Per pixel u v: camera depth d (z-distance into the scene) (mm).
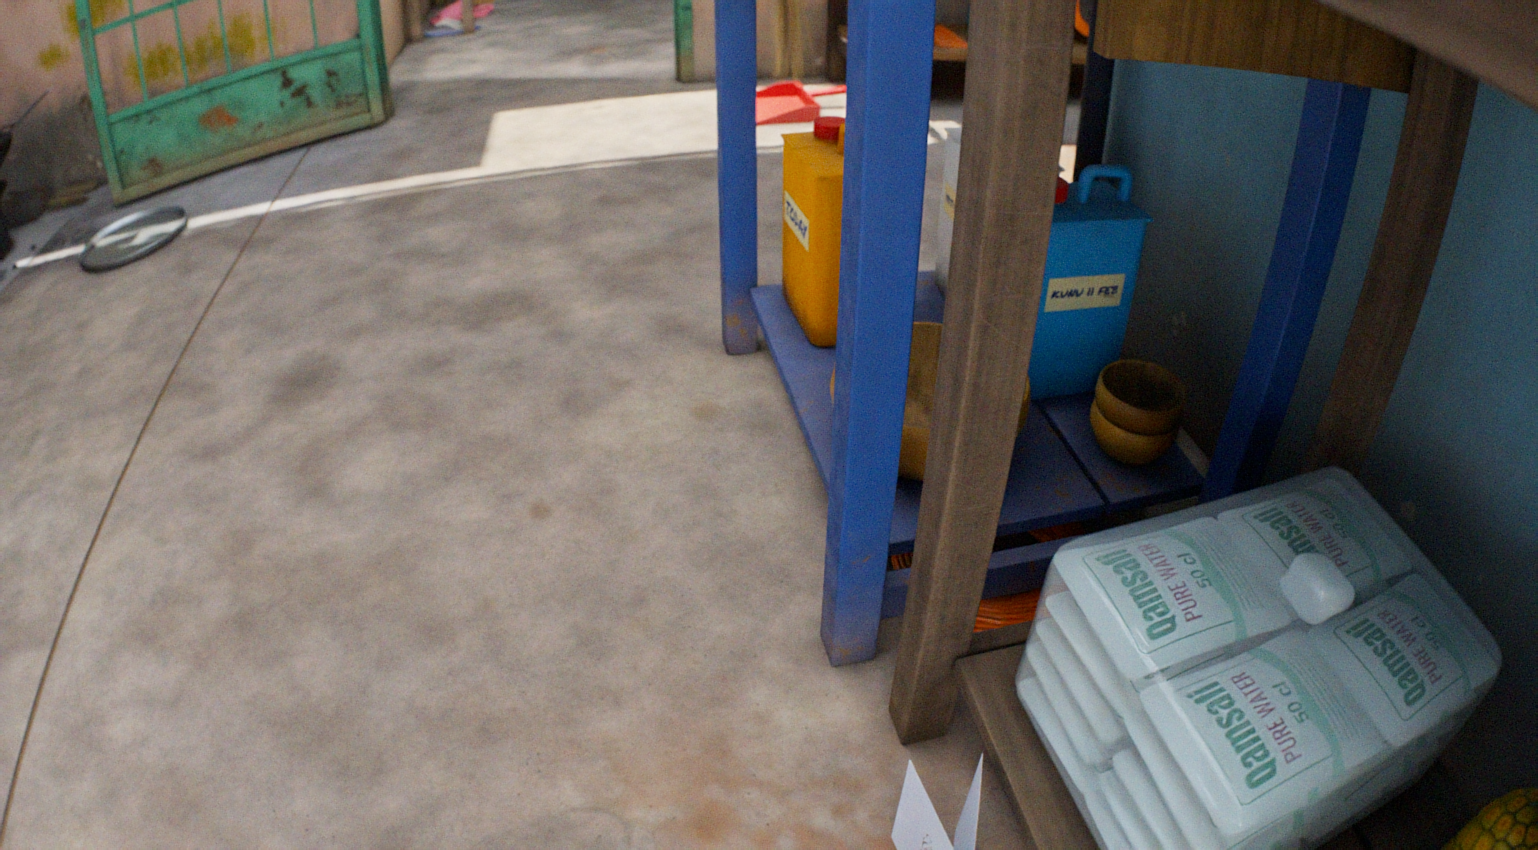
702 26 2656
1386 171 814
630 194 2017
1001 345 621
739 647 999
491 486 1217
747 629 1021
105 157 2094
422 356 1483
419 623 1014
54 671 882
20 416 1342
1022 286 597
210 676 918
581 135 2363
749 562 1107
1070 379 1160
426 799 820
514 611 1036
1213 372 1220
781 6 2539
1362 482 922
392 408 1363
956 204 603
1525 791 458
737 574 1091
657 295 1638
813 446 1096
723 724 914
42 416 1342
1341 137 716
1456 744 740
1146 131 1292
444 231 1888
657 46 3176
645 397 1384
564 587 1070
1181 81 1174
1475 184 682
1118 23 572
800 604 1051
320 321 1588
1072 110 2615
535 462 1259
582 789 844
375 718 897
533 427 1324
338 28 2389
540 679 956
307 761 840
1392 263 687
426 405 1369
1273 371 868
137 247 1934
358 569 1080
